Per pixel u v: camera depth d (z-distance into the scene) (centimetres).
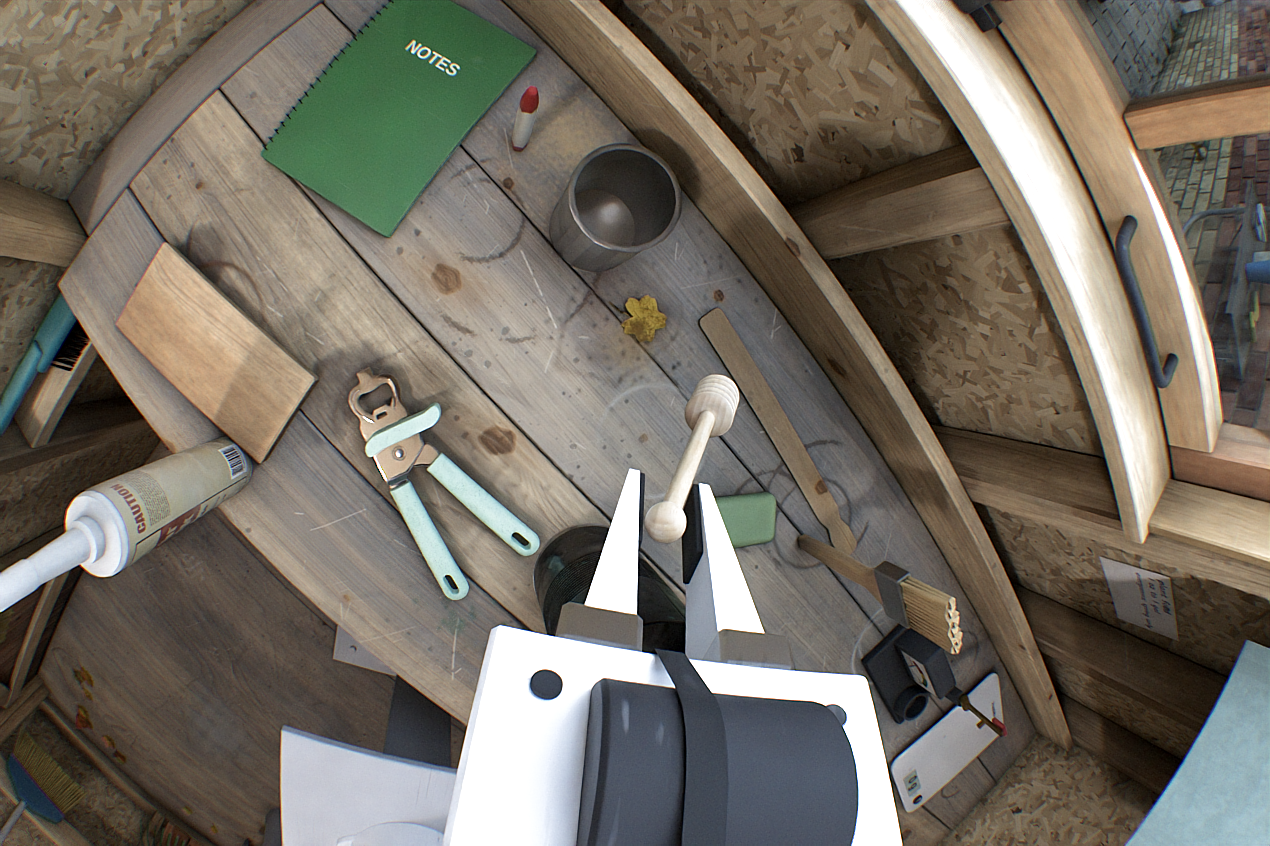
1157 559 30.8
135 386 36.6
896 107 32.4
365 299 42.4
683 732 7.8
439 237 43.4
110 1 18.9
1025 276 34.3
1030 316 36.7
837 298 44.7
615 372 49.1
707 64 43.5
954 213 28.7
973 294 40.7
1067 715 76.1
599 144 45.9
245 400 38.8
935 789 70.3
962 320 44.3
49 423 44.0
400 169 40.5
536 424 47.8
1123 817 54.4
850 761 7.7
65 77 20.5
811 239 43.3
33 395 41.7
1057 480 41.5
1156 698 40.9
